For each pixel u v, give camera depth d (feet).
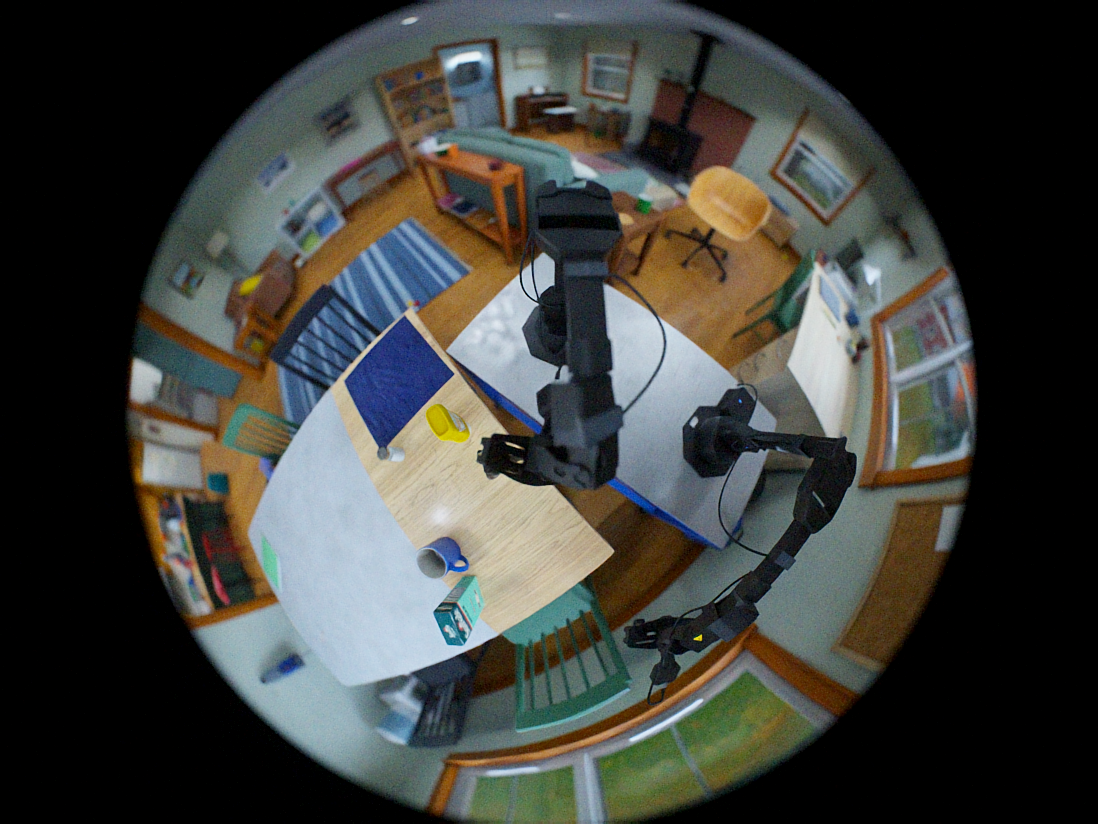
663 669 0.716
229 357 2.882
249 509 3.536
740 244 5.707
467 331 2.190
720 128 3.792
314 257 5.870
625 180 3.490
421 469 1.768
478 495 1.731
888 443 1.029
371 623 1.372
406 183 6.705
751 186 2.895
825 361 2.070
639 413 2.016
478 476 1.763
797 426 2.335
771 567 0.614
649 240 3.947
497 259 5.206
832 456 0.536
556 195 0.731
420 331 2.041
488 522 1.686
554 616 2.291
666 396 2.050
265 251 4.088
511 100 5.847
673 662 0.754
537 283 2.311
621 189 3.625
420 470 1.766
